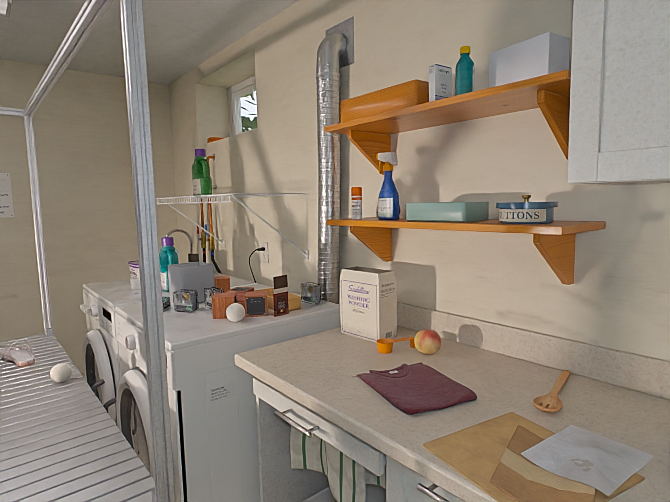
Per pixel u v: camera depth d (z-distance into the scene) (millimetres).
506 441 857
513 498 689
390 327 1502
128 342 1607
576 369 1177
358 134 1541
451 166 1452
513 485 711
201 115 3025
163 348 843
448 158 1458
